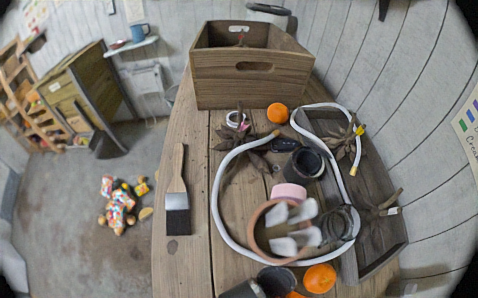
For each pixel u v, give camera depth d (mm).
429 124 158
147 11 740
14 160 738
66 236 736
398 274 148
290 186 258
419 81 166
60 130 1114
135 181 1174
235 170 349
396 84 244
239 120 326
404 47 177
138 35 781
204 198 308
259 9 592
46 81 512
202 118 441
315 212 145
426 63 127
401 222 206
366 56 328
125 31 813
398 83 237
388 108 291
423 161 179
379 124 334
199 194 313
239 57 328
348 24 351
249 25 592
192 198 307
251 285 168
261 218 225
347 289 174
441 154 124
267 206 214
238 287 174
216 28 598
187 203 285
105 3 547
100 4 543
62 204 910
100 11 592
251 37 645
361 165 347
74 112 824
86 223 876
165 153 369
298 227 215
